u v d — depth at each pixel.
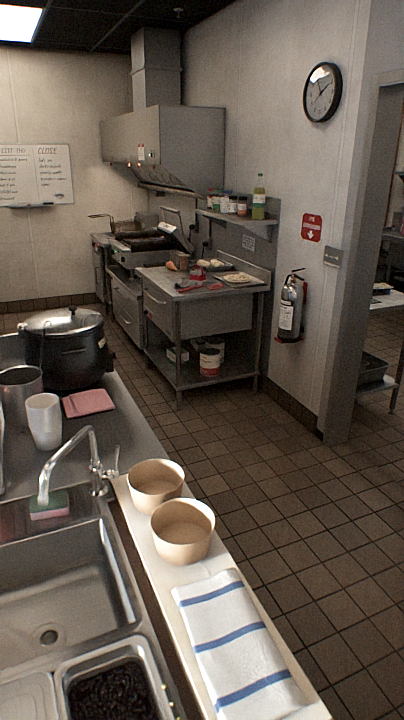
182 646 0.844
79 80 4.815
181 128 3.458
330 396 2.884
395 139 2.294
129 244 4.576
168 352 3.690
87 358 1.693
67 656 0.824
